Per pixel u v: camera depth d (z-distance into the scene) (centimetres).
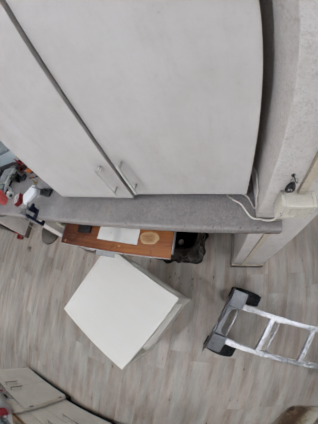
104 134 47.6
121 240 84.6
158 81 31.9
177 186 65.8
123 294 88.3
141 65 28.9
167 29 21.6
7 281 201.6
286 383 75.6
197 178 59.6
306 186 37.9
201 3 16.2
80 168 62.8
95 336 79.5
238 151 45.4
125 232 86.1
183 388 100.9
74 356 133.2
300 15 9.3
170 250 76.2
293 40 14.4
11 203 110.6
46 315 162.7
